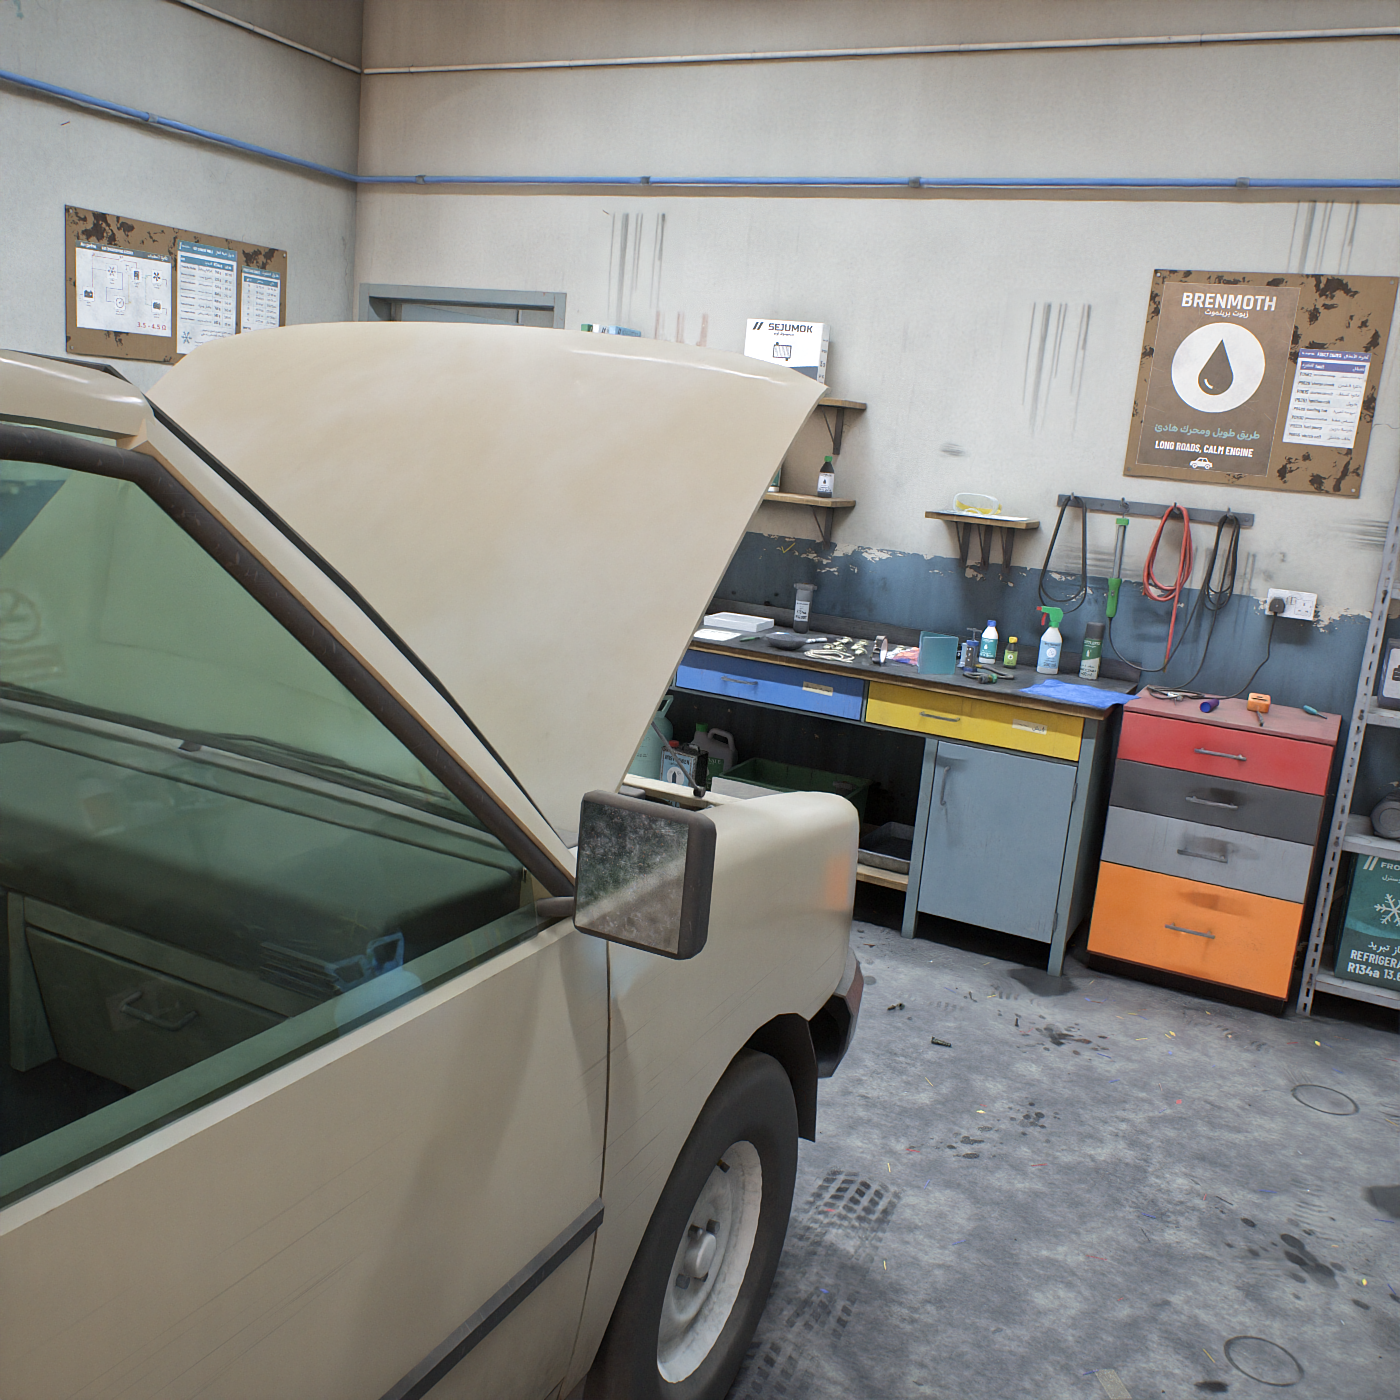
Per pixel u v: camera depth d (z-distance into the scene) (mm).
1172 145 4411
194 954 1535
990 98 4649
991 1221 2947
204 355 2785
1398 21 4080
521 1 5416
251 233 5426
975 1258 2807
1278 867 4106
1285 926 4121
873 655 4543
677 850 1372
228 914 1490
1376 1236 3024
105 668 2224
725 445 2176
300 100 5537
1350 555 4346
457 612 2079
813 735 5295
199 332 5268
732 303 5190
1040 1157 3232
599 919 1428
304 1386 1175
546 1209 1523
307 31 5507
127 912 1563
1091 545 4710
